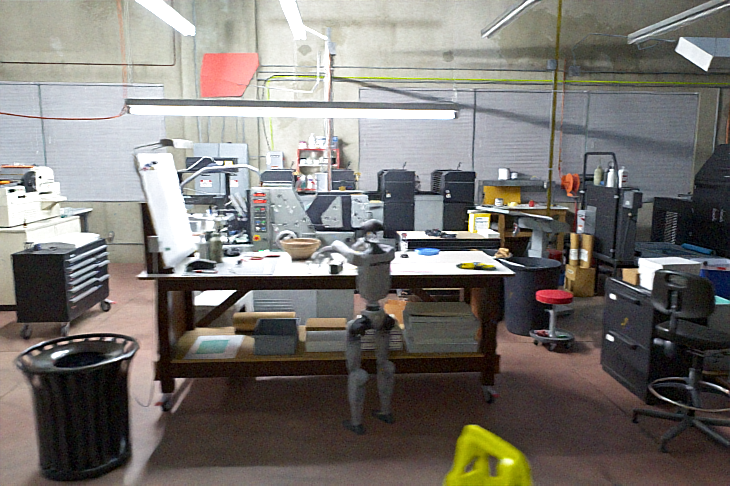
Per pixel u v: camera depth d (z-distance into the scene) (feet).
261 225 16.533
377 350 11.775
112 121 27.645
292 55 27.678
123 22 26.894
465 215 22.356
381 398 11.937
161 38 27.127
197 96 27.274
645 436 11.345
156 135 27.909
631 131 29.591
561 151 29.482
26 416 12.013
